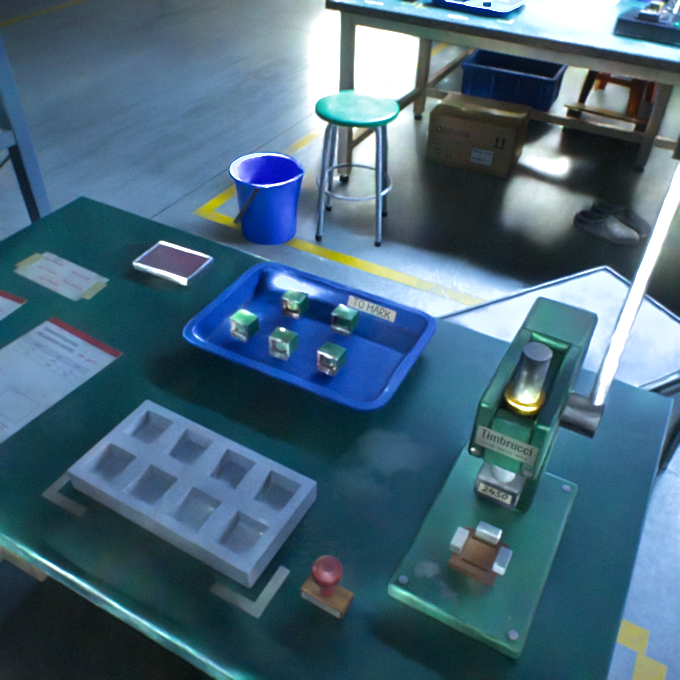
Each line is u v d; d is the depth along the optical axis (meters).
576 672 0.634
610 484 0.804
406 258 2.534
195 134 3.325
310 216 2.751
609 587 0.702
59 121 3.398
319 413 0.879
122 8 4.968
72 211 1.252
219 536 0.709
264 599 0.681
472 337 1.006
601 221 2.658
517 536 0.722
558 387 0.547
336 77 3.989
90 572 0.698
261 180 2.636
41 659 1.372
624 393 0.923
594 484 0.803
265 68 4.074
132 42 4.378
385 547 0.730
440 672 0.631
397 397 0.905
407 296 2.352
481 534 0.707
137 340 0.979
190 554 0.717
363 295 1.028
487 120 2.952
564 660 0.643
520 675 0.631
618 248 2.630
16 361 0.935
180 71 3.994
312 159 3.150
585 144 3.363
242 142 3.270
